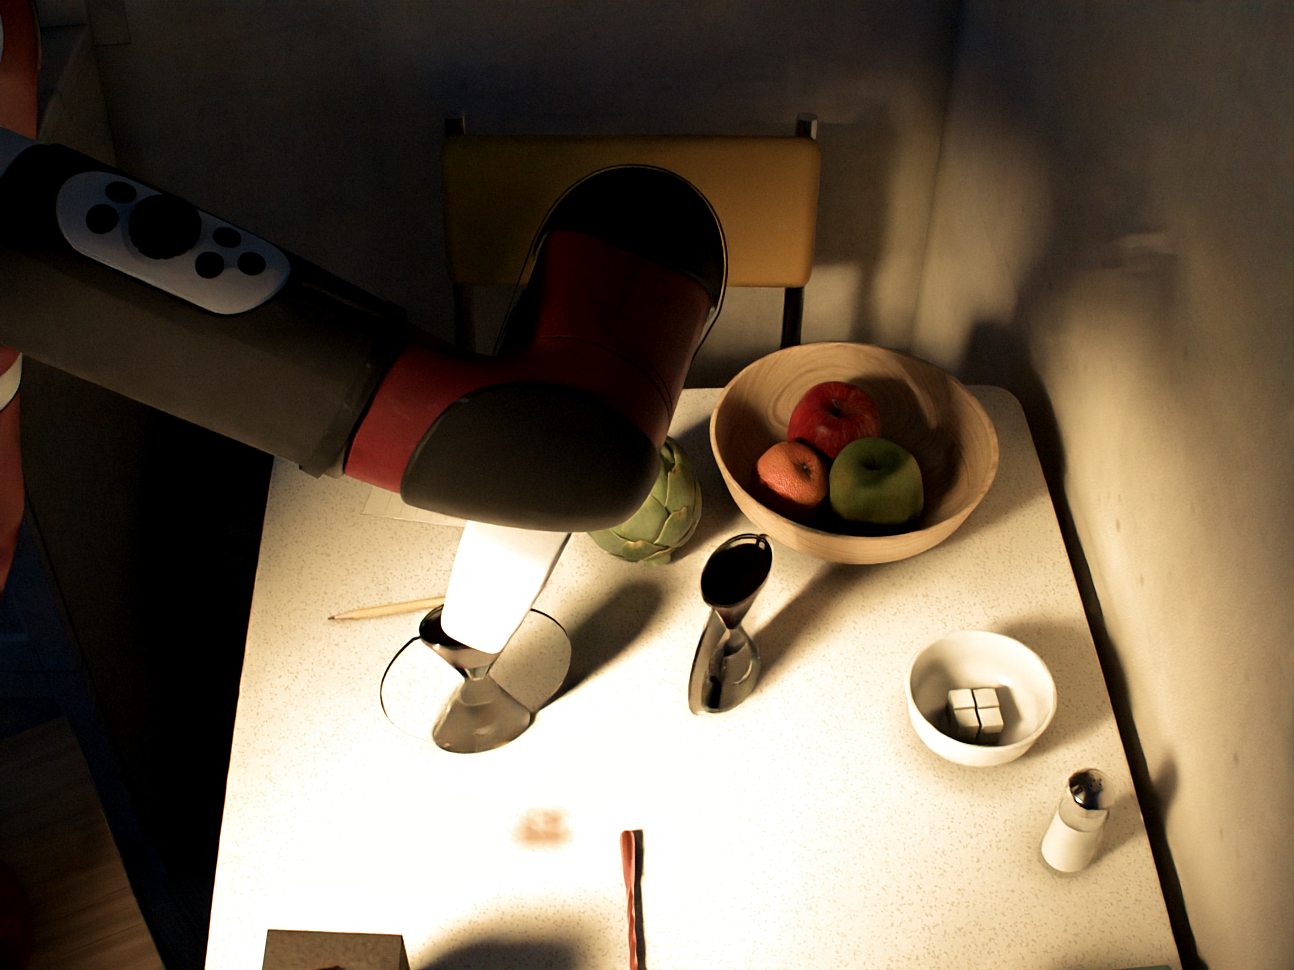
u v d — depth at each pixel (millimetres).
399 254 1864
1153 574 1159
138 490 1837
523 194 1617
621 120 1754
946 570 1287
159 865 1881
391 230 1839
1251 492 978
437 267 1881
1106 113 1224
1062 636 1241
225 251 676
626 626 1240
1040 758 1159
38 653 1566
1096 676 1213
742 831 1112
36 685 1601
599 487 709
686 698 1193
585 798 1128
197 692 2110
